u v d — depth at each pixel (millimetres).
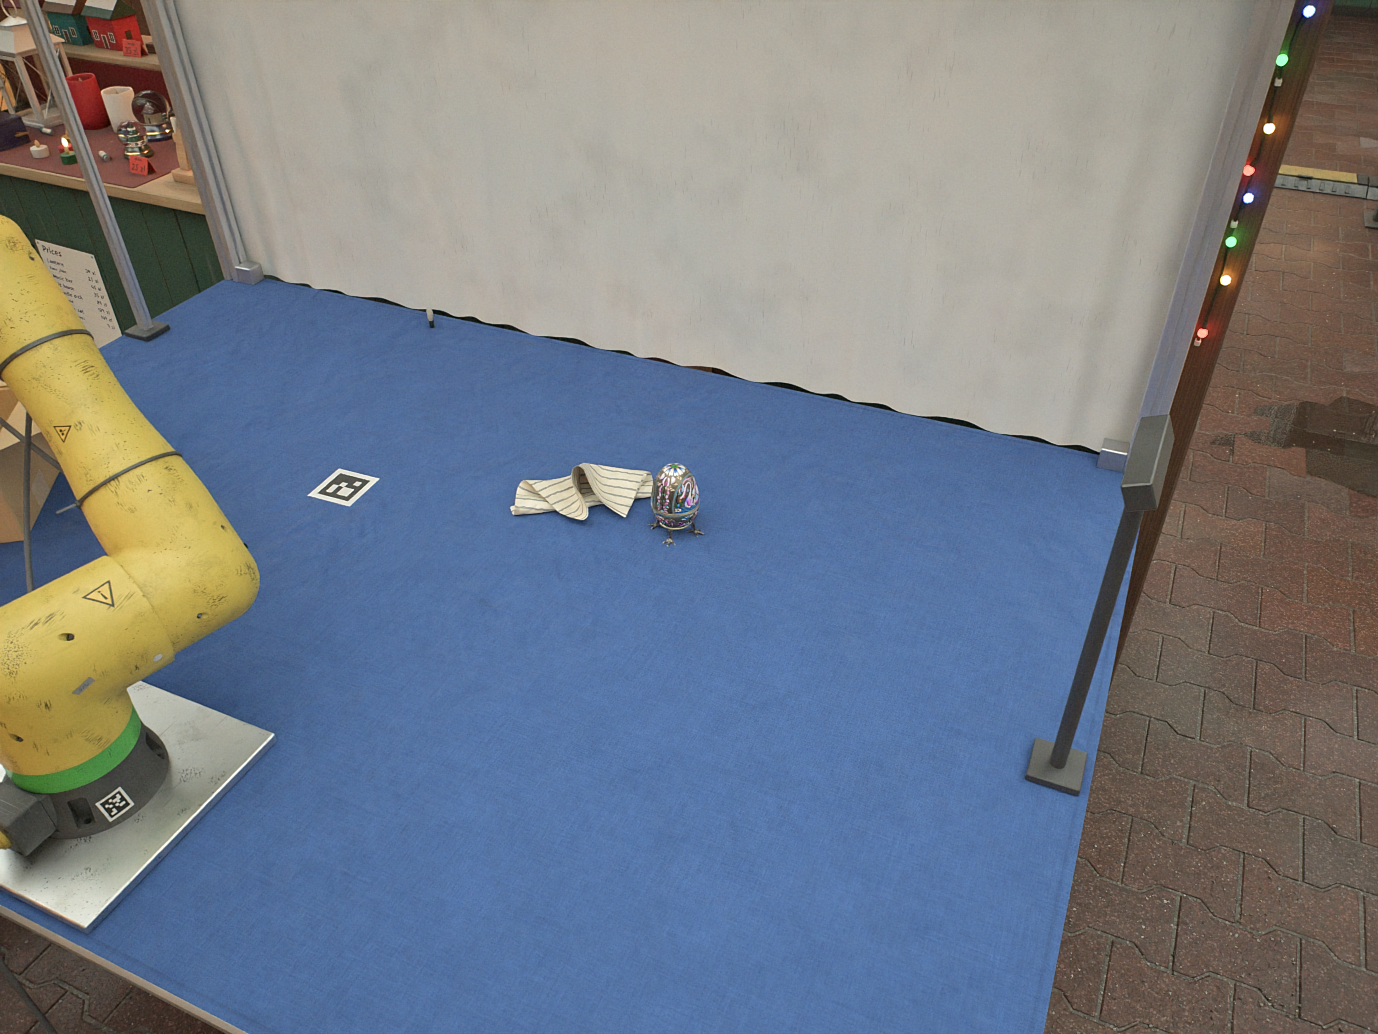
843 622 1425
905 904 1092
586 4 1663
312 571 1524
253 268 2270
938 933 1065
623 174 1810
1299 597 2571
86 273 2748
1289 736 2229
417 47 1837
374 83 1912
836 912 1085
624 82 1710
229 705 1322
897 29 1497
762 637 1405
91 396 1154
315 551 1560
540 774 1230
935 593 1469
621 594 1476
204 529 1171
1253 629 2485
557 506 1614
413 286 2150
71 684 1067
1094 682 1333
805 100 1616
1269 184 1457
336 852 1150
